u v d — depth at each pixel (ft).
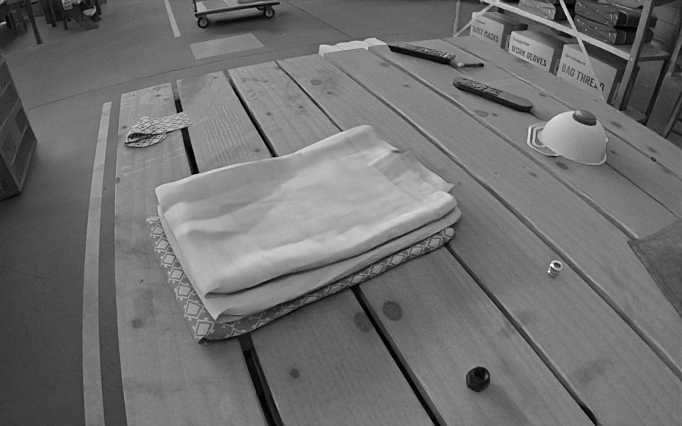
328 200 1.602
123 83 9.215
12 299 4.050
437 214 1.512
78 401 3.164
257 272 1.236
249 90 2.660
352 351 1.167
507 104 2.422
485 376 1.043
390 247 1.417
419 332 1.215
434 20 13.133
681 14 5.446
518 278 1.365
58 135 7.255
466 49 3.357
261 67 3.003
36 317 3.878
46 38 14.562
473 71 2.932
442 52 3.075
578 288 1.310
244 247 1.393
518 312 1.251
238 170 1.672
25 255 4.636
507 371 1.087
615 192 1.742
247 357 1.719
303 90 2.678
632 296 1.256
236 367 1.128
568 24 6.760
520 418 0.967
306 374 1.110
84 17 14.195
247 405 1.034
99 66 10.498
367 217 1.518
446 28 12.327
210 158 2.005
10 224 5.128
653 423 0.883
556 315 1.228
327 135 2.160
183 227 1.370
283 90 2.641
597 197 1.714
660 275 1.294
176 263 1.379
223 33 12.154
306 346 1.184
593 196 1.720
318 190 1.648
